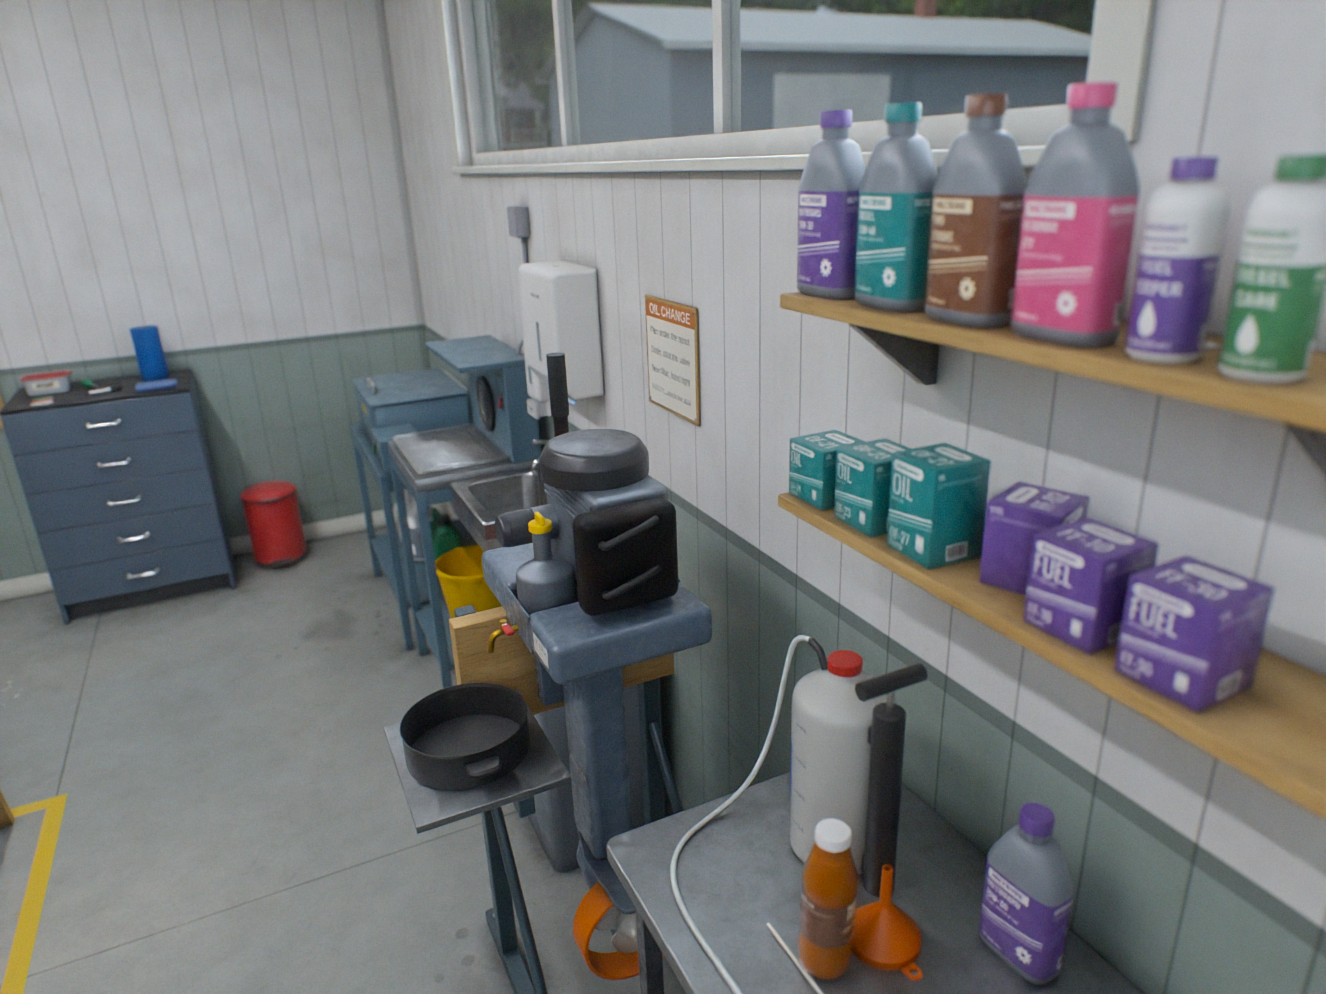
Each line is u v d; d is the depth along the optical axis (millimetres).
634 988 2066
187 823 2647
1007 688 1244
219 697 3281
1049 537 914
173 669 3479
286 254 4208
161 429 3782
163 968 2165
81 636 3757
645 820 2231
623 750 1800
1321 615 845
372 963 2157
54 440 3623
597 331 2367
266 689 3321
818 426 1543
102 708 3240
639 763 2406
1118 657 858
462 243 3558
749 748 2029
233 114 3948
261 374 4317
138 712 3207
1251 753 743
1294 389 680
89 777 2868
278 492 4257
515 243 2924
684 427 2026
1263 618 803
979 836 1357
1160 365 768
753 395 1723
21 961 2198
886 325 1052
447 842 2535
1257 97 812
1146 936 1104
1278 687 830
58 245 3813
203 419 4265
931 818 1422
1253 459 876
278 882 2414
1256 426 868
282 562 4292
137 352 3897
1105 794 1121
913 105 1006
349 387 4516
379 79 4158
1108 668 870
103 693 3334
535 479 2843
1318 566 840
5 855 2548
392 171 4302
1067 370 832
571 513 1613
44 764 2940
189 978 2135
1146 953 1109
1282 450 850
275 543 4298
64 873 2474
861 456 1178
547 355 1840
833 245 1146
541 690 1845
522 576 1601
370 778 2813
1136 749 1066
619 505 1523
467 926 2252
